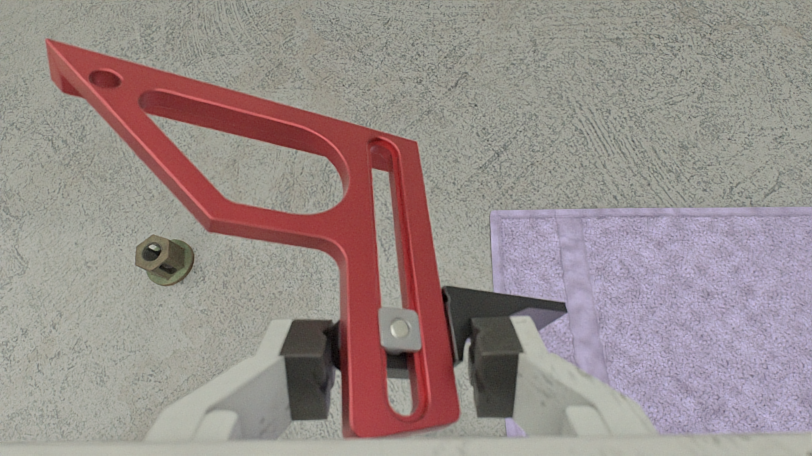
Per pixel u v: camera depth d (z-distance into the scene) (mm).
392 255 427
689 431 341
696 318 373
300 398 102
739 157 430
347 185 126
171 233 463
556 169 445
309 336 105
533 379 96
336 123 137
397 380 382
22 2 640
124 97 110
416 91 502
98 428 392
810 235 390
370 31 546
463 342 109
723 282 382
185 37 576
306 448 64
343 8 566
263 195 469
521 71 498
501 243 416
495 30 525
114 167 504
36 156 523
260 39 560
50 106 552
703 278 385
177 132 515
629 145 447
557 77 489
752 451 63
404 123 486
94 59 112
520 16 530
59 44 110
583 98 475
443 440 66
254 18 576
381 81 513
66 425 396
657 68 480
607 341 373
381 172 465
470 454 63
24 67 586
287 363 99
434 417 96
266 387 94
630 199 425
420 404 99
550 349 375
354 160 131
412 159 143
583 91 479
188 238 458
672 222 407
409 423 93
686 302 378
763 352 357
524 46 511
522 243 414
